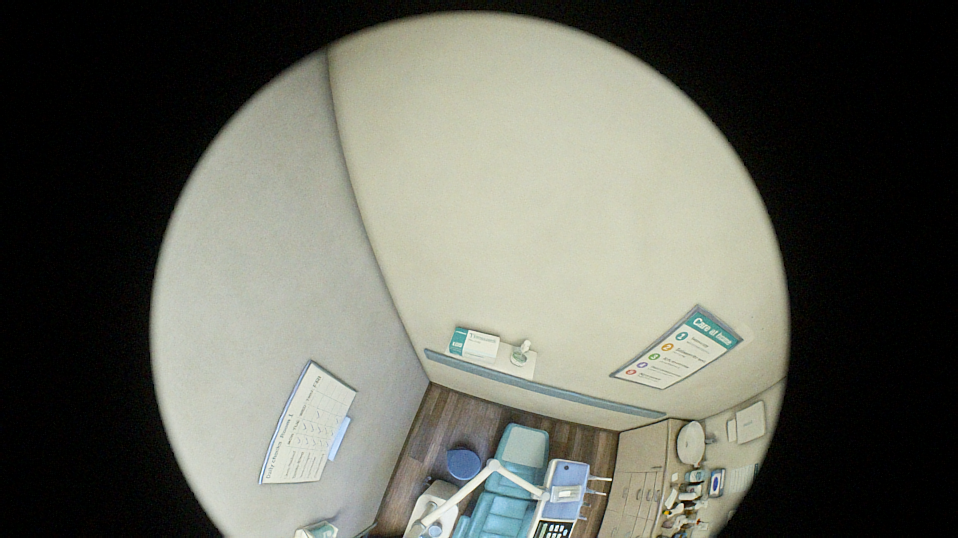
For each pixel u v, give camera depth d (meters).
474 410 2.104
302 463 0.526
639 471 1.214
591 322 0.694
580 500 0.833
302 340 0.519
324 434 0.665
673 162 0.184
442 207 0.517
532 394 1.526
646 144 0.192
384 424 1.280
